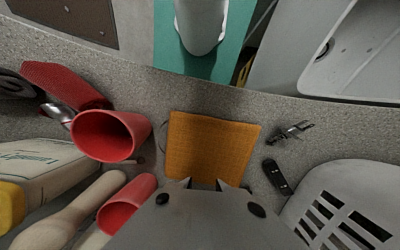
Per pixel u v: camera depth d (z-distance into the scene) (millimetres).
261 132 258
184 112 251
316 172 268
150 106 250
